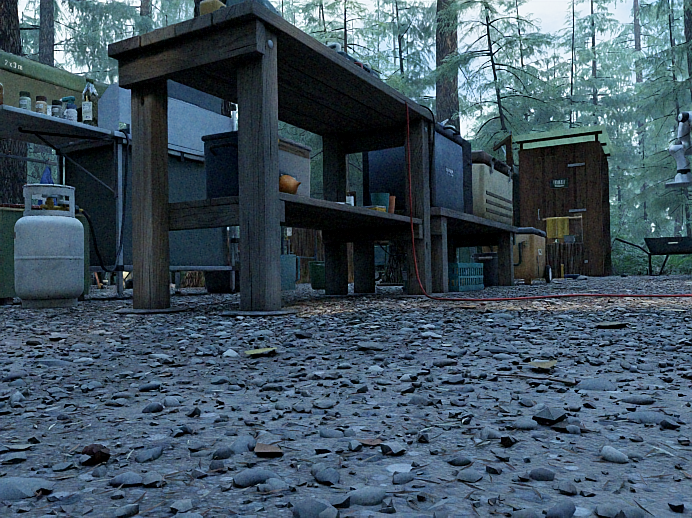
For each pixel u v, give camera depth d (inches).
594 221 359.37
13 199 324.05
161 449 13.07
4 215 93.05
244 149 61.05
